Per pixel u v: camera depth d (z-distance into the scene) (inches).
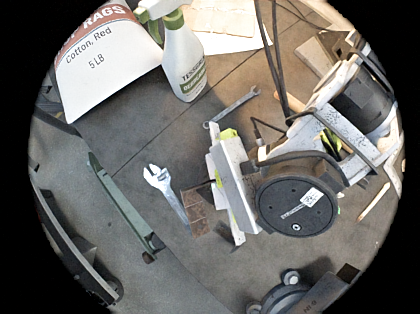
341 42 15.43
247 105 17.20
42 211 34.27
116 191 41.45
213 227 15.21
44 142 49.99
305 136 5.57
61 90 14.06
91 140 16.63
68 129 31.80
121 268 43.55
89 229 45.35
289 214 4.82
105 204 46.66
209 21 18.87
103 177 40.83
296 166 4.66
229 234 15.04
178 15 8.98
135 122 16.93
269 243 14.93
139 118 17.00
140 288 42.62
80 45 13.31
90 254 41.64
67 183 47.64
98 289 30.68
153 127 16.83
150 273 43.44
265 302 13.40
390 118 4.92
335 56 17.09
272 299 13.20
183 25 9.78
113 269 43.45
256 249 14.85
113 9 14.40
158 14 7.86
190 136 16.66
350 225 15.10
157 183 15.41
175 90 15.52
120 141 16.60
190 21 18.91
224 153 5.82
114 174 16.08
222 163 6.06
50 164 48.67
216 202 10.00
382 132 5.32
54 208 46.23
